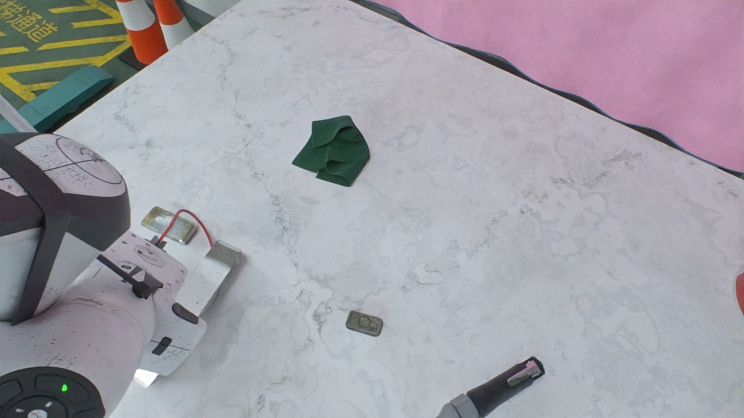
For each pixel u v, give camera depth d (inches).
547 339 25.36
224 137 33.05
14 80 85.75
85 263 12.53
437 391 23.94
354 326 25.30
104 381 11.53
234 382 24.19
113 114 34.27
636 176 31.18
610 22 29.23
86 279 14.98
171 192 30.55
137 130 33.43
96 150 32.46
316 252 28.20
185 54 37.77
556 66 33.74
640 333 25.52
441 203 30.05
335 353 24.98
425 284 27.08
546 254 28.10
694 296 26.65
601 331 25.58
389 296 26.69
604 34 30.07
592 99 34.39
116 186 12.55
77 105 79.95
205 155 32.19
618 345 25.17
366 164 31.74
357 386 24.08
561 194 30.41
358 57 37.51
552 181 30.97
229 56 37.62
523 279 27.24
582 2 29.24
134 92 35.48
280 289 26.93
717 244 28.43
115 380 11.97
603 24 29.52
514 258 27.96
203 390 23.98
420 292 26.82
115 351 12.36
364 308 26.32
